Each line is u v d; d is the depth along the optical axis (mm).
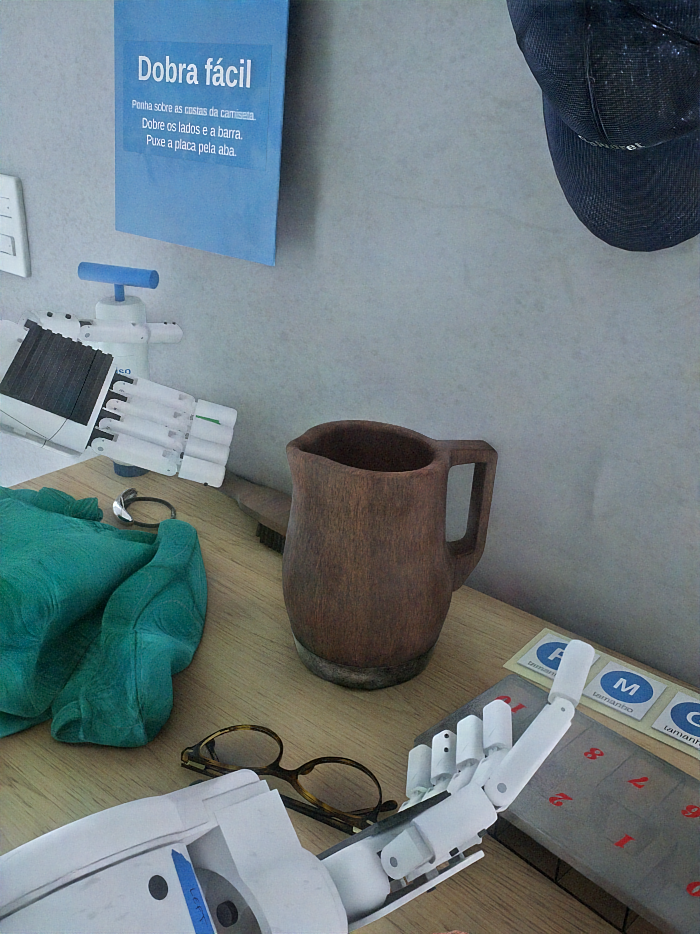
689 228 586
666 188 572
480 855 403
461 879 521
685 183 566
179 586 705
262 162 788
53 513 722
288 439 930
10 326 597
